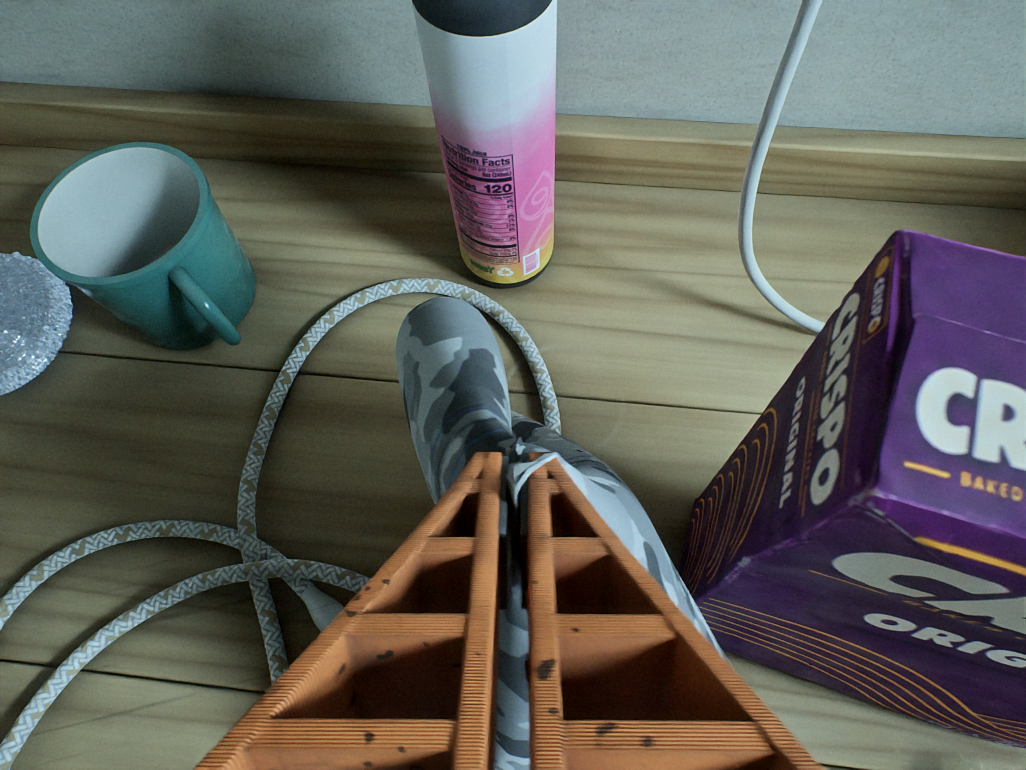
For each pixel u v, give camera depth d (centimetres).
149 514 34.6
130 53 39.8
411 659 7.5
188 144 43.0
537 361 36.3
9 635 32.5
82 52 40.1
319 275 40.1
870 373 13.6
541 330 38.1
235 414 36.7
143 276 31.3
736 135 38.1
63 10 37.6
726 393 36.1
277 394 36.2
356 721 6.3
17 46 40.3
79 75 41.8
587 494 11.7
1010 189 38.7
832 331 17.2
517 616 11.4
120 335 39.0
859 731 29.5
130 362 38.3
